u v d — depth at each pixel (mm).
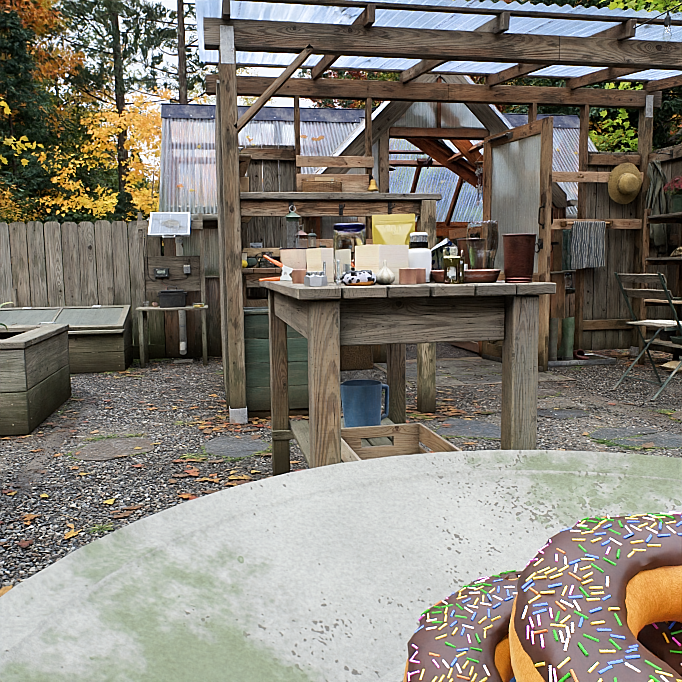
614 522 199
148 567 305
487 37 3754
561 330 6280
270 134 7268
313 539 359
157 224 5947
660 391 4185
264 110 7533
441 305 1545
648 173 5713
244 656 277
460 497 409
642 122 6005
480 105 5901
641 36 4347
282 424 2591
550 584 175
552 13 3707
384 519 385
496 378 5092
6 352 3483
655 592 184
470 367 5650
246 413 3738
